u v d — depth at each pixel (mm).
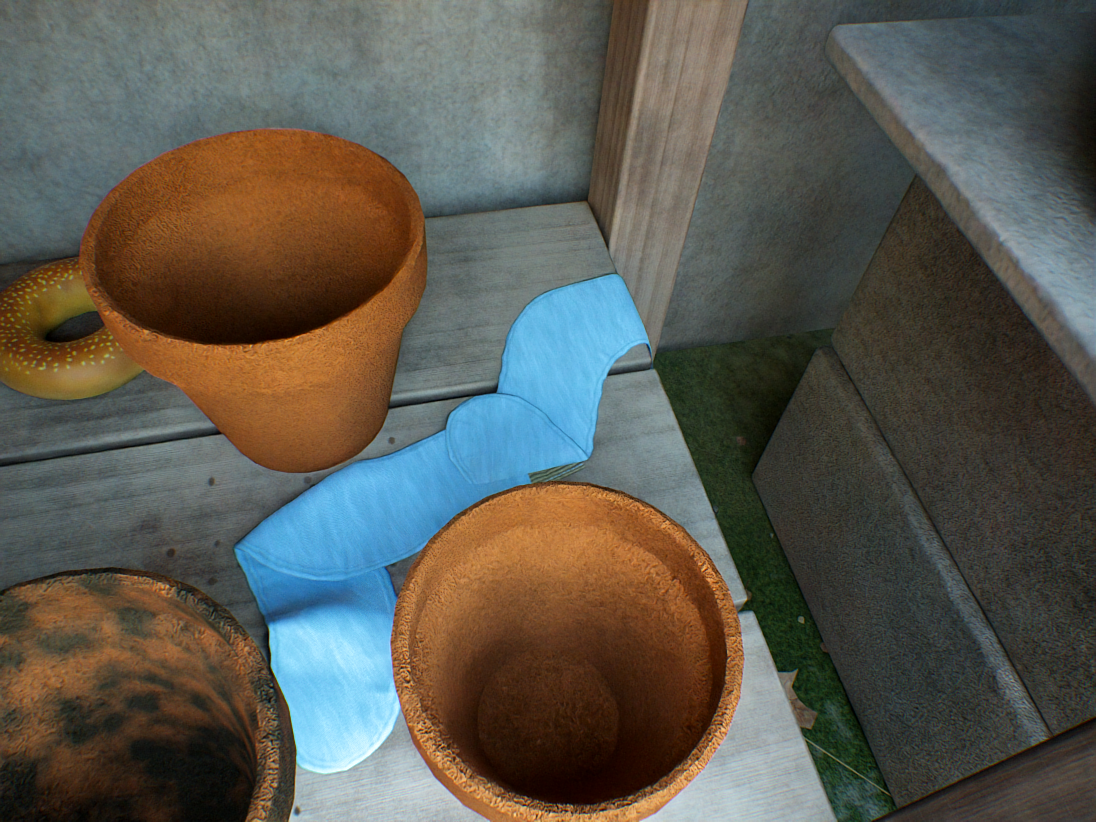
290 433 397
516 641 378
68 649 289
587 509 325
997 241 366
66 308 483
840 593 619
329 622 381
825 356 595
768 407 805
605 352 510
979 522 468
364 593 400
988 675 468
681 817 356
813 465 631
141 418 460
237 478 441
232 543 418
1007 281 364
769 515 721
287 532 411
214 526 423
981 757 484
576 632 377
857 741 618
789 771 371
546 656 387
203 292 430
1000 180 384
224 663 286
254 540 406
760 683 394
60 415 457
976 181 382
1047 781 233
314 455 428
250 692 280
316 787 353
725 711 269
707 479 750
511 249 563
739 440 777
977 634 474
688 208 564
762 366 836
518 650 383
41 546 410
